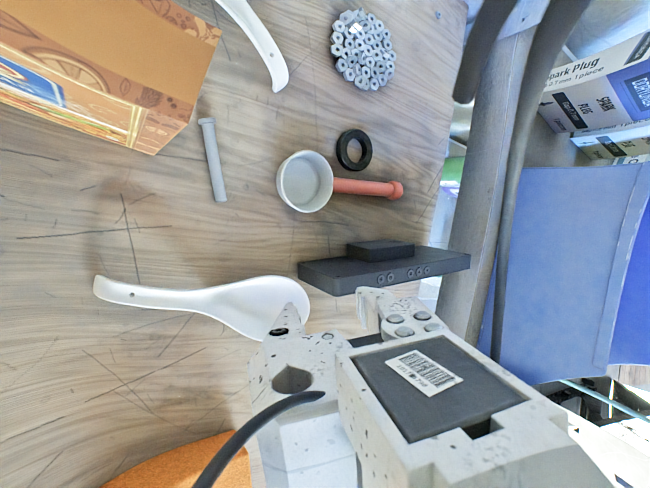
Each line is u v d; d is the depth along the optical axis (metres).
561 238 0.317
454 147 0.896
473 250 0.371
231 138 0.243
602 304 0.282
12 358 0.192
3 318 0.187
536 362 0.322
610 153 0.475
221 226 0.248
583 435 0.263
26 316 0.191
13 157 0.180
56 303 0.196
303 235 0.288
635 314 0.374
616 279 0.275
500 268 0.086
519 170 0.063
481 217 0.368
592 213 0.295
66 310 0.199
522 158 0.060
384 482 0.054
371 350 0.078
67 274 0.197
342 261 0.290
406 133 0.337
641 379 4.368
